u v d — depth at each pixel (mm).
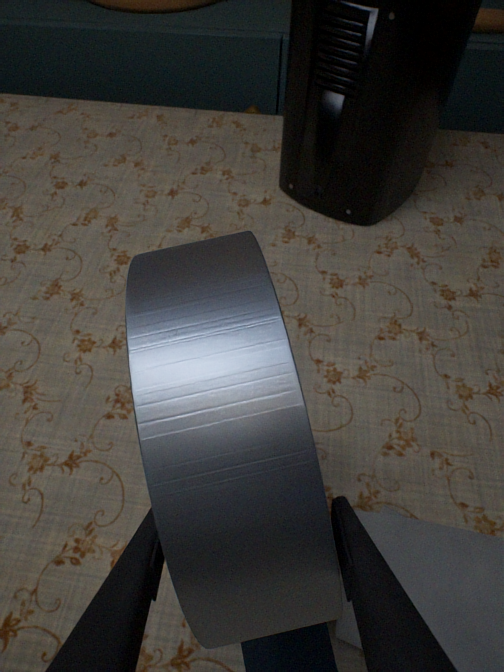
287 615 150
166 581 339
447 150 670
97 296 500
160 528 132
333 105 477
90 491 377
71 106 734
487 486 382
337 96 468
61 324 478
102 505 370
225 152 663
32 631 320
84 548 352
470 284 515
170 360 140
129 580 128
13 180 620
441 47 429
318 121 500
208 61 782
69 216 578
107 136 685
